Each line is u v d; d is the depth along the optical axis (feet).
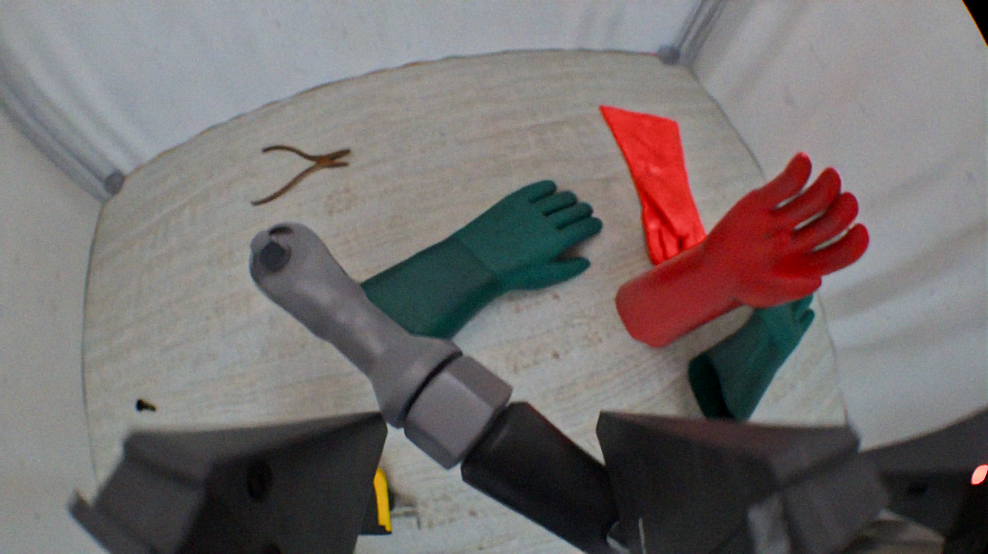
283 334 1.318
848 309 1.291
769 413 1.312
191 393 1.203
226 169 1.548
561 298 1.428
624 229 1.544
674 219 1.424
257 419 1.206
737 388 1.154
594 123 1.738
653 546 0.214
